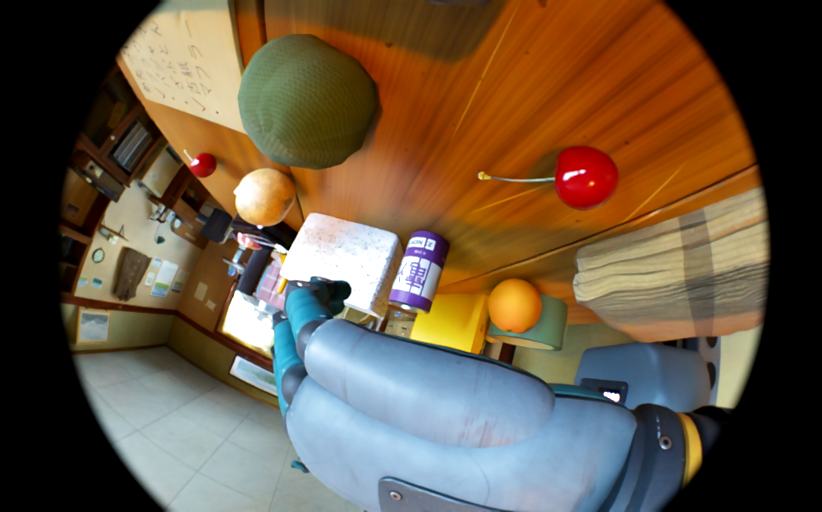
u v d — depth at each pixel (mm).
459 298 323
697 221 60
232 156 164
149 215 1502
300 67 54
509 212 130
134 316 1501
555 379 993
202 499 603
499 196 121
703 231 56
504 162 98
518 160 94
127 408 767
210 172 168
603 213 98
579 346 953
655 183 67
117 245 1145
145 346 1694
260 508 825
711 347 174
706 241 55
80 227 654
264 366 2635
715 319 65
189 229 2214
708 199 53
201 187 1813
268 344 2768
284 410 69
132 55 51
